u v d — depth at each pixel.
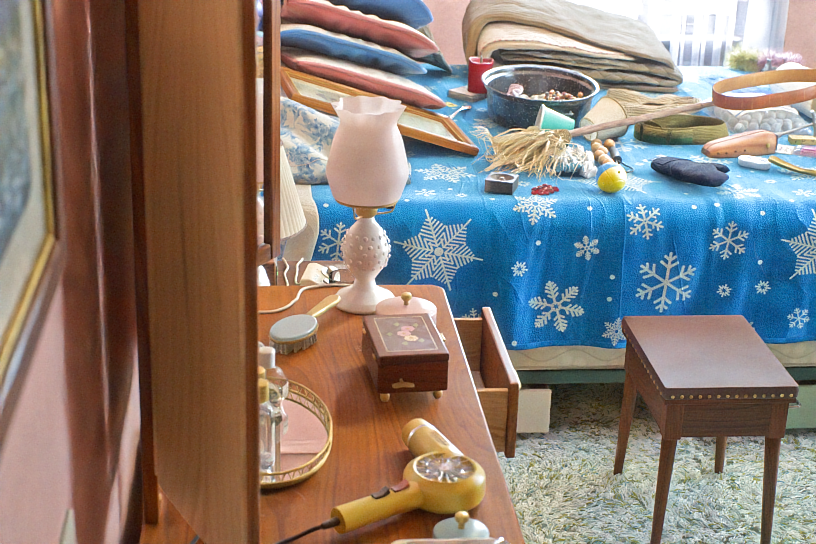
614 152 3.870
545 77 4.403
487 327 2.668
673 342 3.313
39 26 1.106
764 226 3.579
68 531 1.339
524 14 4.667
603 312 3.603
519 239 3.526
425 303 2.500
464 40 4.701
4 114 0.983
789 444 3.786
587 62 4.567
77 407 1.454
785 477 3.617
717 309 3.638
